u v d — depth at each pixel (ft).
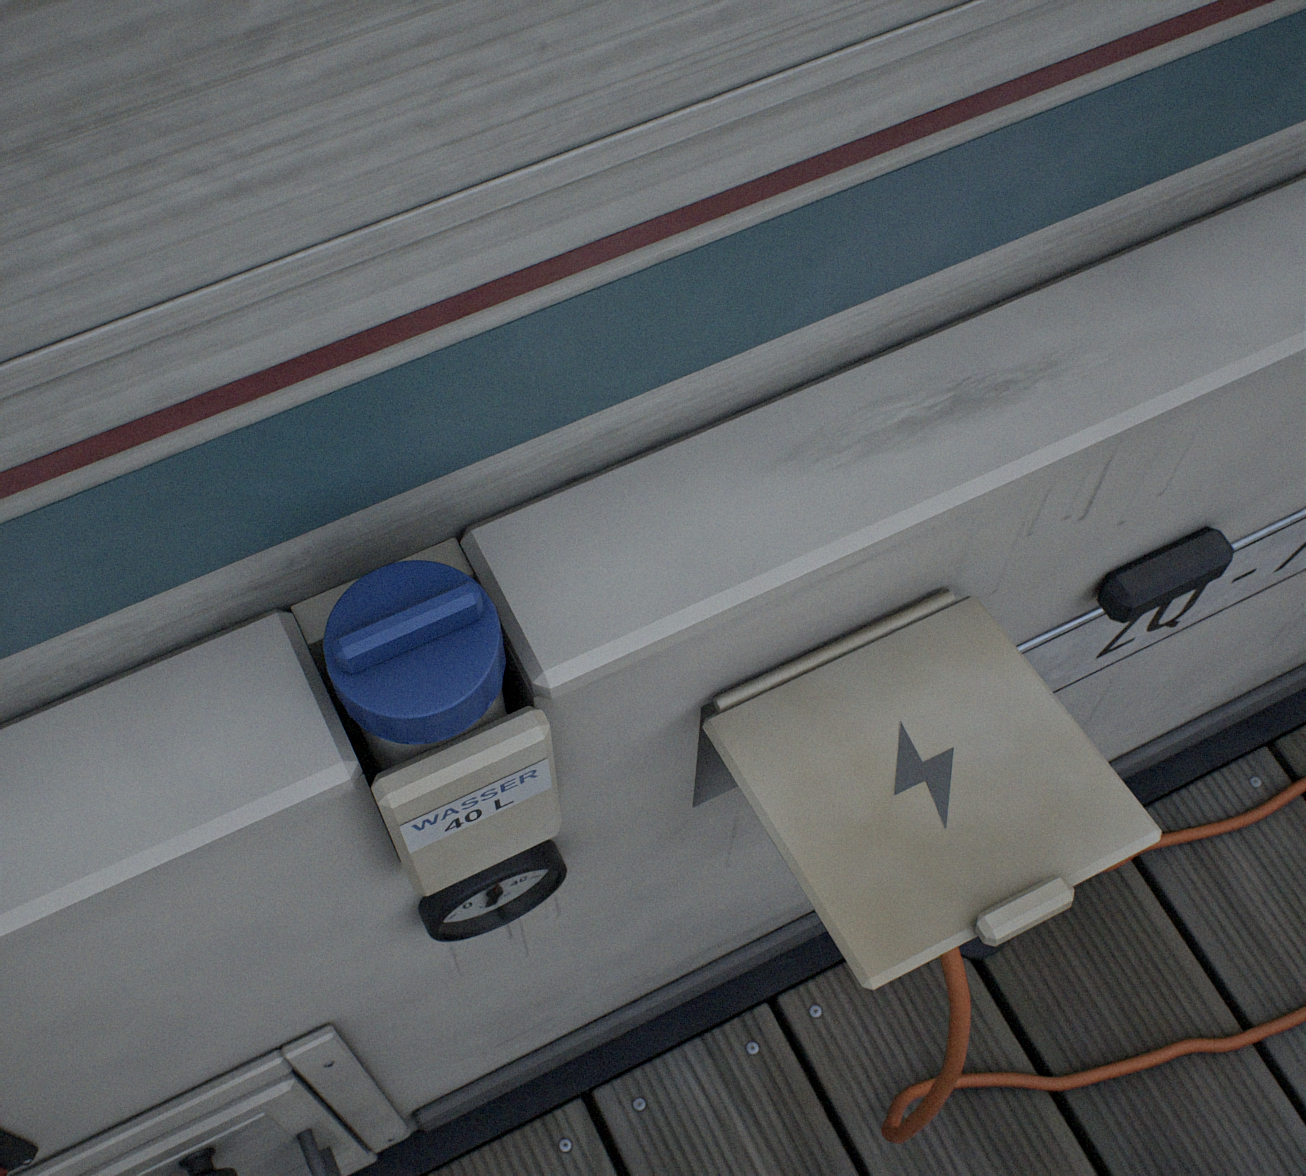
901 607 2.287
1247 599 3.122
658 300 1.788
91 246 1.343
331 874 2.114
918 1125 2.830
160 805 1.812
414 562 1.882
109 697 1.873
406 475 1.841
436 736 1.852
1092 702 3.268
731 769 2.146
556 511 1.991
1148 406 2.075
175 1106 2.571
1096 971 3.791
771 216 1.760
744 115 1.586
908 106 1.711
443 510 1.945
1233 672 3.654
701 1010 3.747
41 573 1.674
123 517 1.661
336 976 2.467
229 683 1.882
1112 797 2.071
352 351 1.613
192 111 1.276
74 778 1.826
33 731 1.853
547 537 1.974
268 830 1.907
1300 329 2.127
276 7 1.232
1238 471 2.489
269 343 1.548
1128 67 1.845
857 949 1.974
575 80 1.447
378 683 1.810
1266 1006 3.754
